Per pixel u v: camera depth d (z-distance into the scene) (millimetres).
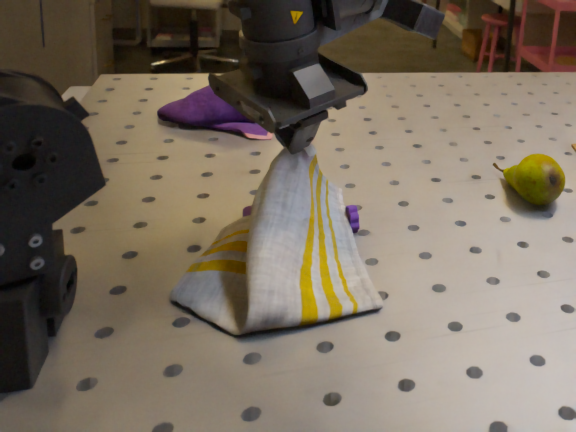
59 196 401
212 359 442
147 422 388
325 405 414
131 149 743
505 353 478
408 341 480
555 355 482
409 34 5368
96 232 575
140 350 444
